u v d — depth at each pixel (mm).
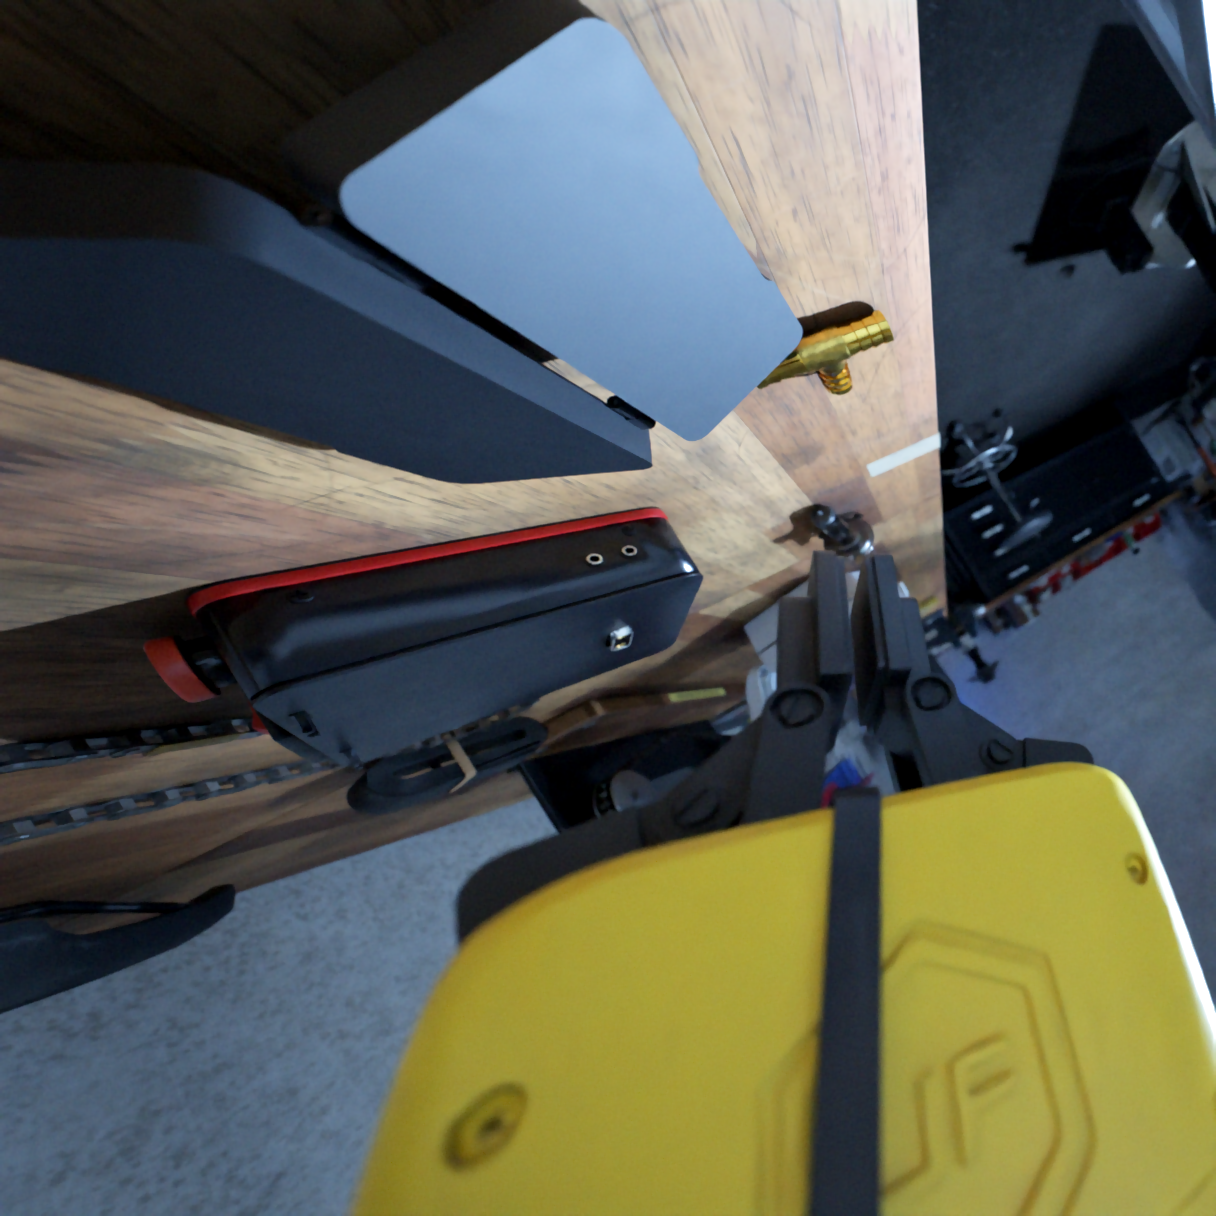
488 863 73
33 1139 319
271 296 89
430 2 94
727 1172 52
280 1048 425
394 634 192
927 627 1514
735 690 813
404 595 198
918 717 111
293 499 161
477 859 650
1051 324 2087
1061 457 3381
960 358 1928
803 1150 55
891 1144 58
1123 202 1611
